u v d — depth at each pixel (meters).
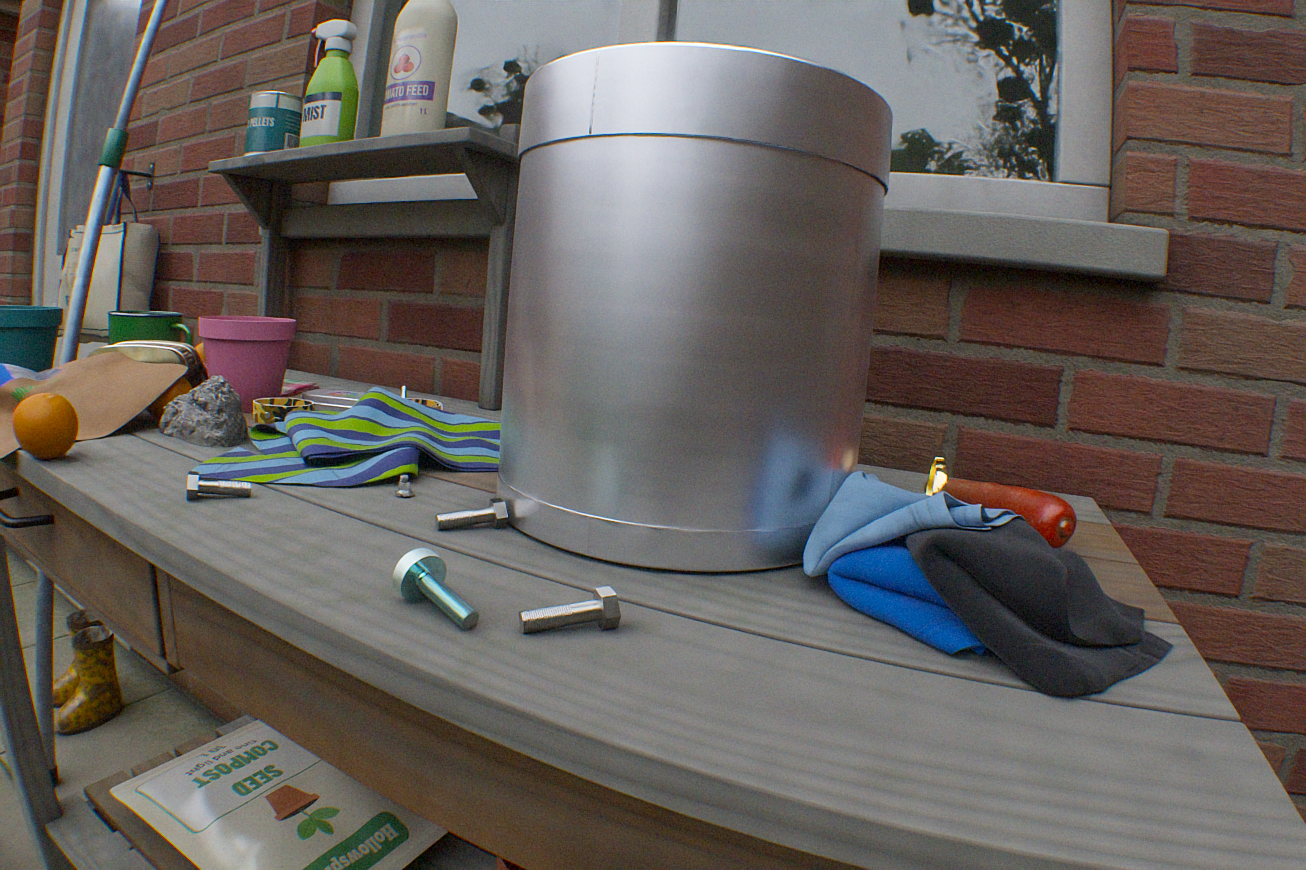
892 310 0.715
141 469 0.445
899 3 2.043
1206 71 0.560
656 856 0.263
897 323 0.714
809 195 0.366
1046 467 0.660
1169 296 0.598
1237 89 0.549
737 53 0.343
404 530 0.402
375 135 1.167
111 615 0.456
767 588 0.367
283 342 0.709
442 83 0.791
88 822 0.719
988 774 0.204
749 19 2.251
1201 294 0.585
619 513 0.377
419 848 0.787
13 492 0.532
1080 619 0.296
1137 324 0.614
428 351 0.973
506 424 0.436
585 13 2.323
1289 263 0.544
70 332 1.019
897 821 0.182
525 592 0.334
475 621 0.289
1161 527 0.613
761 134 0.350
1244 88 0.546
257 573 0.310
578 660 0.272
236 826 0.710
